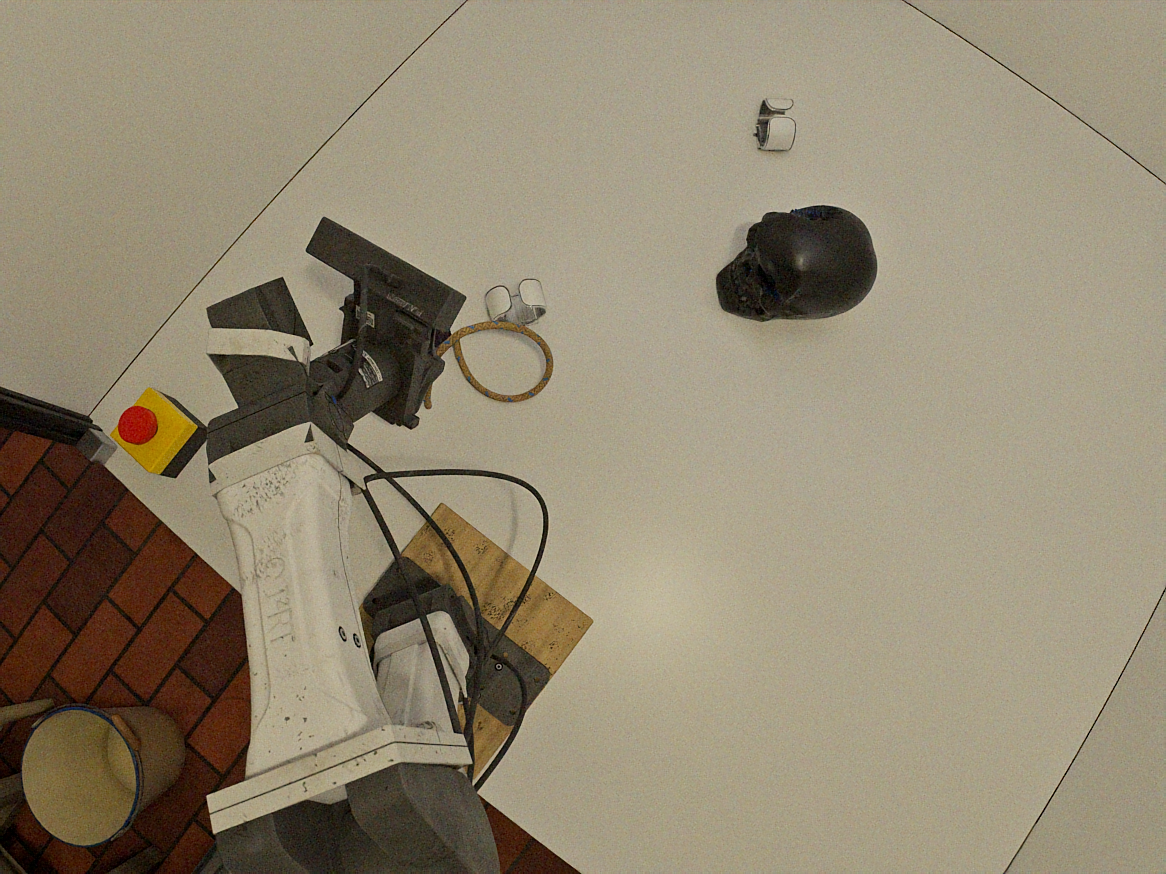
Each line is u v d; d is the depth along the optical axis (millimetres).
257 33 631
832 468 751
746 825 680
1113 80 767
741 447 755
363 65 792
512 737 469
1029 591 725
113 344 728
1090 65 772
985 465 753
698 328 781
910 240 805
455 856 298
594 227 805
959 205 815
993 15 808
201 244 755
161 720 1478
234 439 394
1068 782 675
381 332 514
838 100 842
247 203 778
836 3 873
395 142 827
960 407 765
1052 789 684
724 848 675
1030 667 710
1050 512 742
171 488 744
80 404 737
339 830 328
